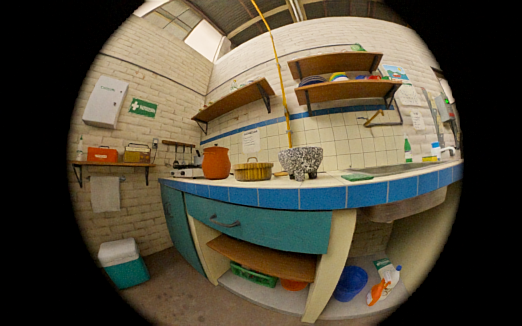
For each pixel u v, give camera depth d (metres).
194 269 0.570
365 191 0.170
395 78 0.377
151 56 0.521
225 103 1.002
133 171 0.596
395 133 0.456
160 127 0.891
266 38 1.030
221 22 1.325
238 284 0.466
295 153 0.324
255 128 0.998
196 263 0.499
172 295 0.222
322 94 0.636
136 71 0.435
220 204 0.355
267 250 0.496
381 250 0.418
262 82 0.756
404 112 0.393
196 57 1.176
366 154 0.585
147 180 0.700
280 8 1.082
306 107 0.807
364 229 0.544
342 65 0.567
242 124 1.085
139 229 0.520
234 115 1.145
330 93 0.611
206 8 0.759
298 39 0.816
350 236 0.191
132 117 0.559
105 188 0.269
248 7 1.041
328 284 0.184
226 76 1.296
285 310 0.249
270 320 0.202
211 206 0.379
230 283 0.466
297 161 0.328
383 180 0.151
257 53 1.081
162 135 0.918
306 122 0.796
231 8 0.977
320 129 0.747
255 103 1.035
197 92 1.321
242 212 0.311
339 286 0.261
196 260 0.491
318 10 1.036
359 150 0.612
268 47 1.002
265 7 1.092
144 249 0.476
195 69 1.231
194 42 1.083
